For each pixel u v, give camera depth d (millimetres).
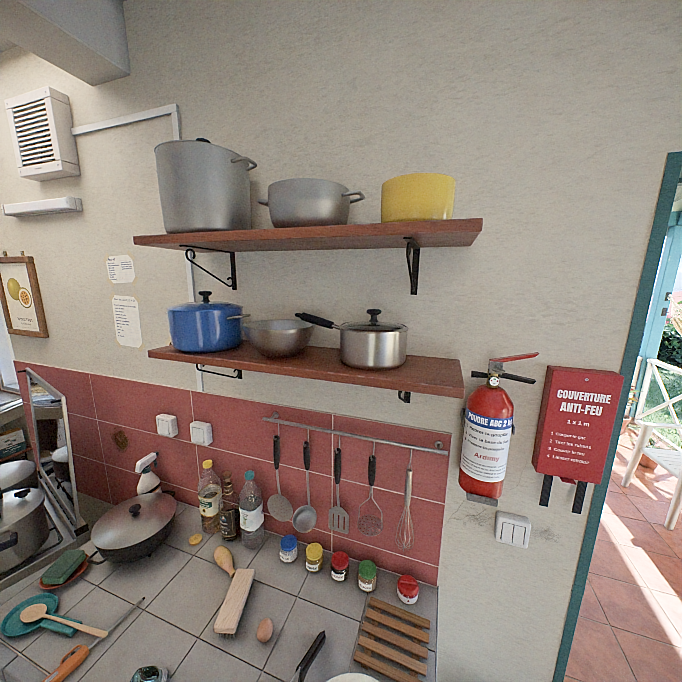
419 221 553
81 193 1156
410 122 735
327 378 681
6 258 1363
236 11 823
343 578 960
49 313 1372
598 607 1696
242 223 793
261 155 880
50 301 1352
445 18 672
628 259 647
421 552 949
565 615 844
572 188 655
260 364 737
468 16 657
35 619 831
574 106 628
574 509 747
